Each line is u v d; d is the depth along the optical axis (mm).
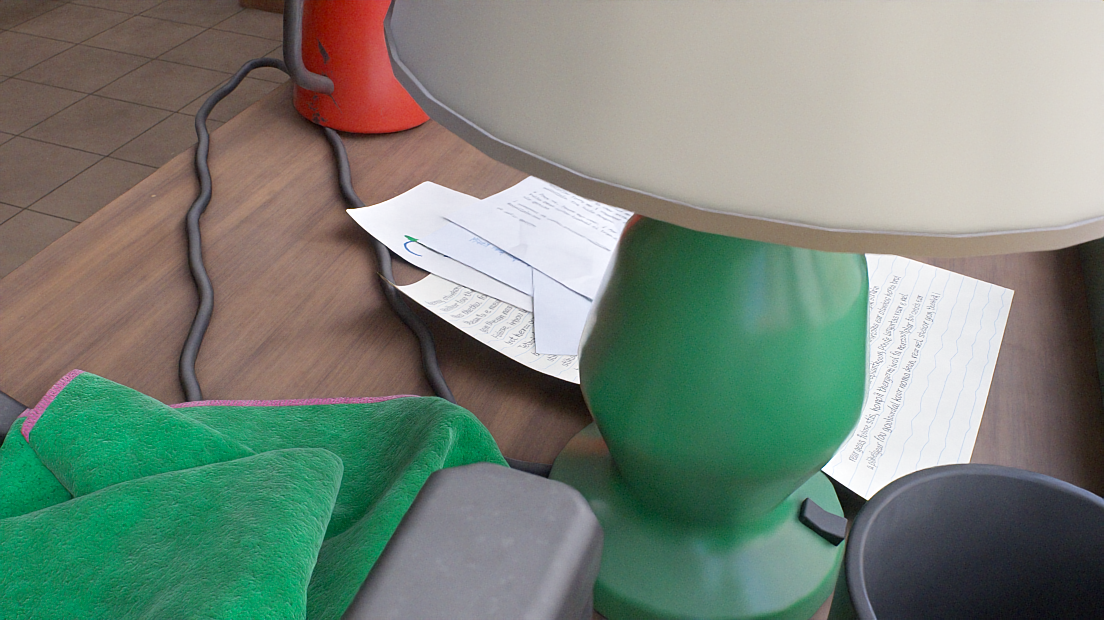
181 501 356
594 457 396
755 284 293
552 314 509
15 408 394
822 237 194
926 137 188
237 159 626
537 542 178
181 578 324
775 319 293
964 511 266
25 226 1568
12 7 2330
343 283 524
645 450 322
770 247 292
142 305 499
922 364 495
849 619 227
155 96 1972
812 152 190
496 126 217
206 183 586
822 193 192
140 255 535
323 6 621
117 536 344
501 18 211
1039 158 193
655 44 191
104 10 2338
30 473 373
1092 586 259
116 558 338
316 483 370
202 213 572
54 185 1674
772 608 350
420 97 236
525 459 427
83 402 390
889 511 253
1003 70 184
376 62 633
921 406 469
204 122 655
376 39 626
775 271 293
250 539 334
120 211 570
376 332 492
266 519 343
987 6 179
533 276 535
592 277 536
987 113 187
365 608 164
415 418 420
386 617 163
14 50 2125
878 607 279
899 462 435
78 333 478
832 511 387
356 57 629
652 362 310
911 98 185
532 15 204
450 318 490
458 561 173
